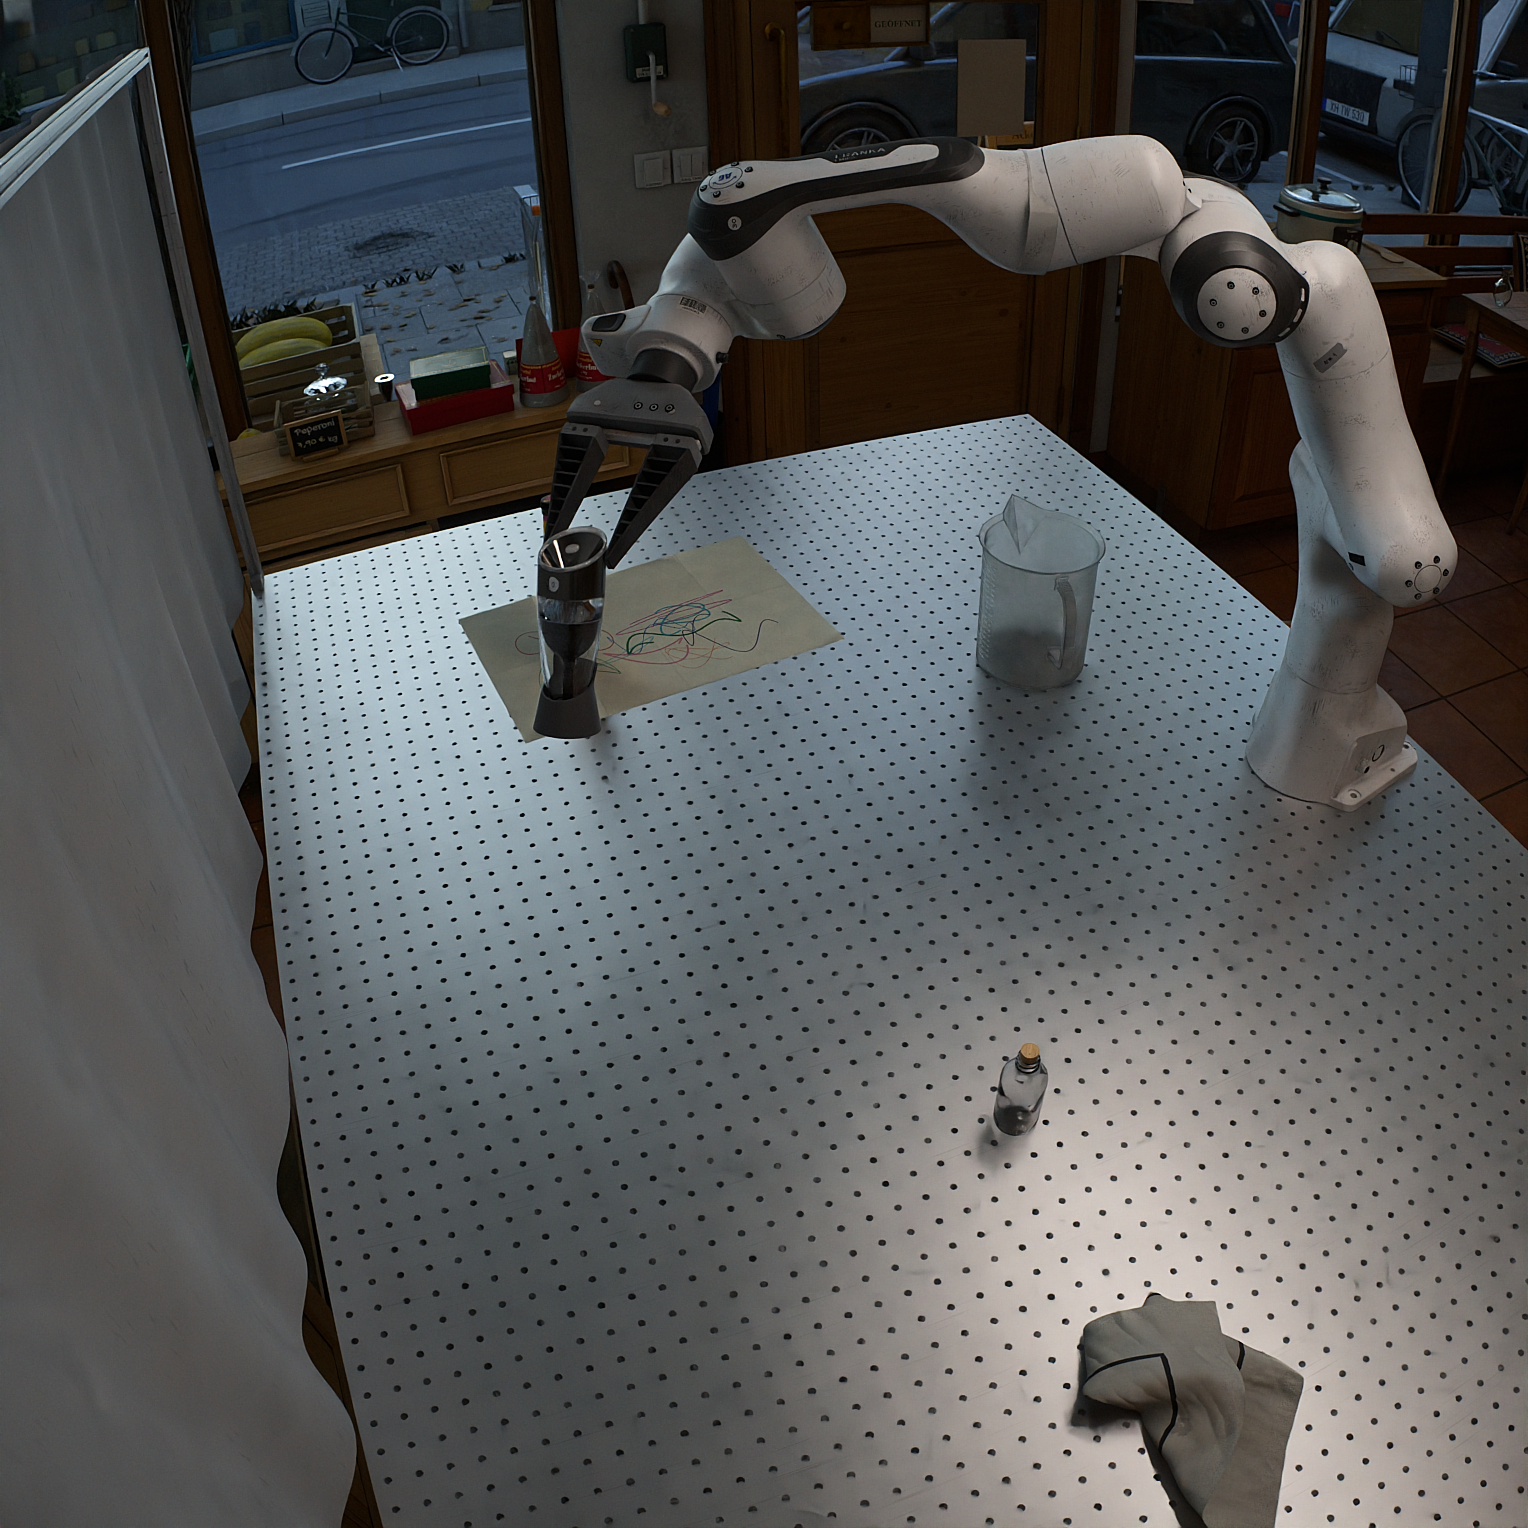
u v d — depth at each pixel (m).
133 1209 0.547
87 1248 0.490
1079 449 3.657
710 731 1.442
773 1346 0.869
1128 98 2.996
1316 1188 0.942
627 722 1.460
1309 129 3.307
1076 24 2.815
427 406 2.344
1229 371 3.026
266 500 2.313
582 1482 0.781
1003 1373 0.841
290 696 1.524
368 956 1.186
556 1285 0.912
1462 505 3.613
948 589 1.659
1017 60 2.854
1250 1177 0.958
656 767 1.396
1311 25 3.094
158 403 1.249
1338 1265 0.882
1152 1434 0.779
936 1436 0.804
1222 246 0.913
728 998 1.141
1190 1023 1.092
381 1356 0.857
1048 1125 1.017
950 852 1.279
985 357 3.371
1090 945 1.173
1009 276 3.236
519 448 2.462
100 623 0.842
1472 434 3.671
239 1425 0.617
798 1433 0.812
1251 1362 0.806
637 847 1.299
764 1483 0.781
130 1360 0.507
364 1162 1.000
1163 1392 0.774
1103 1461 0.777
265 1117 0.977
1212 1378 0.772
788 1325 0.883
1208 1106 1.019
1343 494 1.081
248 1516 0.547
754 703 1.480
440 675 1.545
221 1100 0.886
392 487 2.408
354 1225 0.950
